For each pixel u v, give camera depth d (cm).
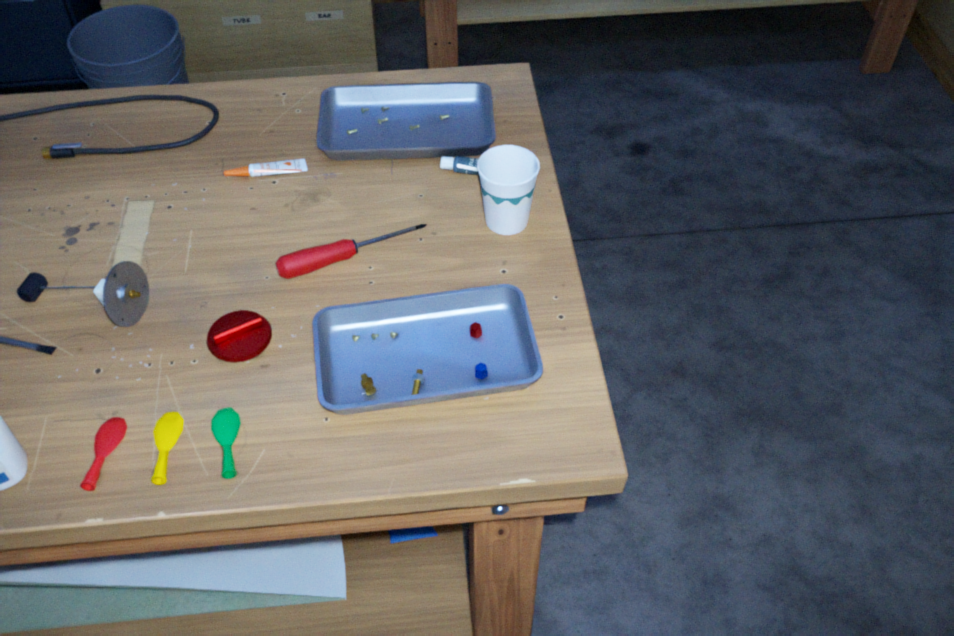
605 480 96.7
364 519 103.9
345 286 114.0
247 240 119.3
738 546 184.4
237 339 106.5
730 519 188.3
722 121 273.1
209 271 115.7
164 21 256.5
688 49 297.3
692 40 300.7
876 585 179.0
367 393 102.2
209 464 97.5
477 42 300.3
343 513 96.4
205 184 126.4
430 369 105.4
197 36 271.7
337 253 114.9
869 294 228.3
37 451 98.6
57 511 93.9
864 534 186.1
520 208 116.1
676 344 218.1
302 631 151.0
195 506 94.3
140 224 121.3
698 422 203.8
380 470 97.0
